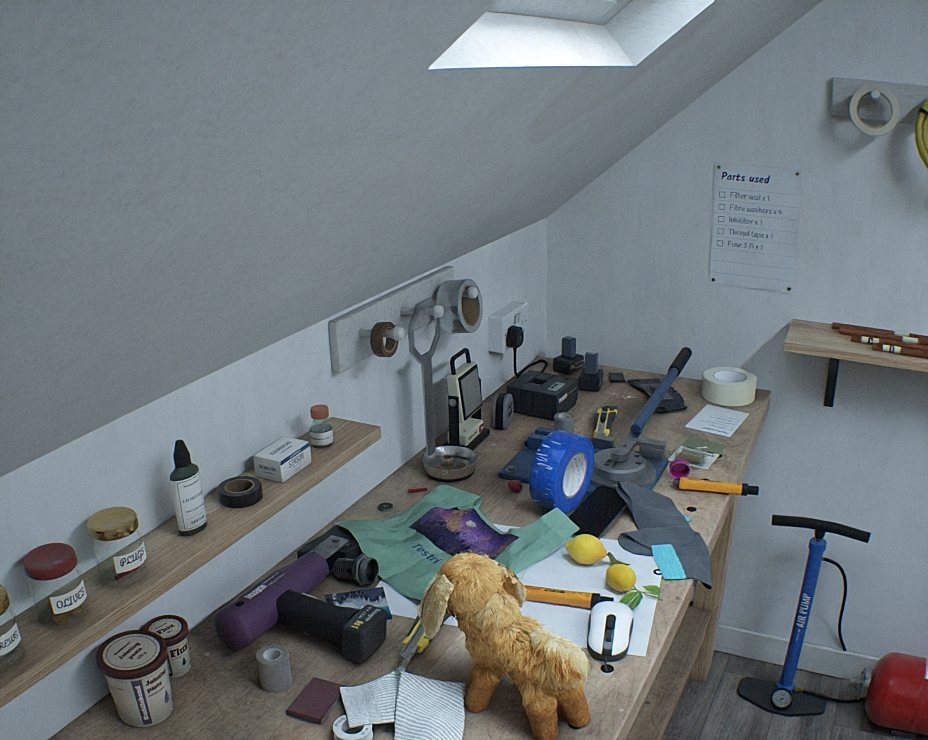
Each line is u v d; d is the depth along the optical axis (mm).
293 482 1244
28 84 332
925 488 1896
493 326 1970
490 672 1021
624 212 2092
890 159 1711
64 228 482
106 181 465
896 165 1708
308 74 512
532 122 1045
